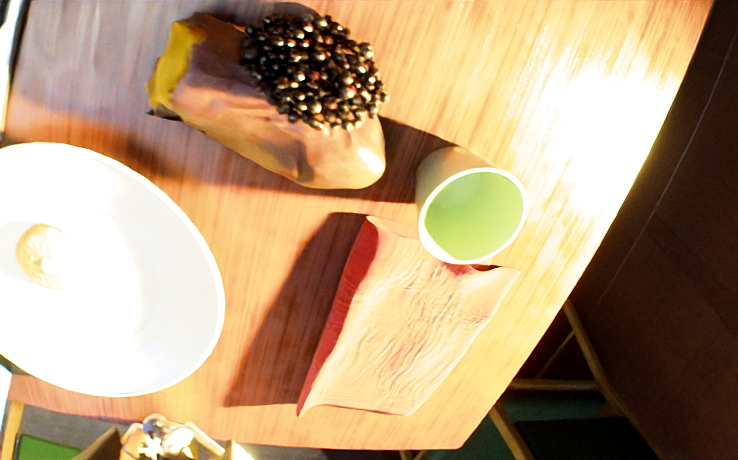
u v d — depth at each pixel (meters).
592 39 0.314
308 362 0.440
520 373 1.741
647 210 1.296
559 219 0.400
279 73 0.252
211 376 0.430
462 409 0.528
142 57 0.270
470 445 1.119
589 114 0.349
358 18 0.284
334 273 0.388
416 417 0.520
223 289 0.378
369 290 0.382
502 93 0.328
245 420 0.475
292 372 0.444
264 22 0.249
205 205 0.335
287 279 0.383
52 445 0.759
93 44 0.257
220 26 0.241
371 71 0.276
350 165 0.275
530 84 0.328
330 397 0.470
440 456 1.127
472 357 0.477
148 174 0.314
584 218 0.405
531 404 1.076
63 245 0.312
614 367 1.313
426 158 0.342
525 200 0.313
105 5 0.245
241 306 0.390
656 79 0.340
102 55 0.262
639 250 1.308
